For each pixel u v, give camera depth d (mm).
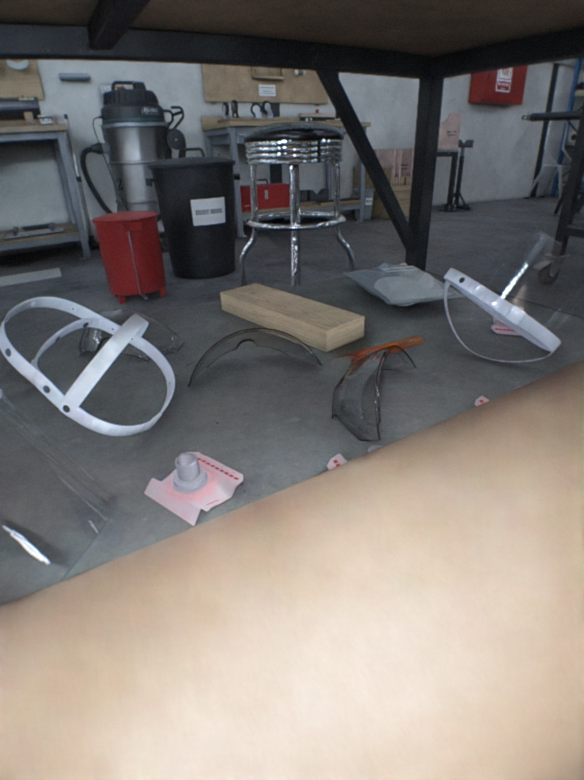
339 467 291
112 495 498
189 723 140
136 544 434
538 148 6100
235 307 1020
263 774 132
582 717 170
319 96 4218
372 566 192
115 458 559
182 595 184
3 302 2302
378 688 154
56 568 409
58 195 3503
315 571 190
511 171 6010
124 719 140
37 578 398
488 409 330
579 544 209
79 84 3263
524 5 696
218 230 2474
